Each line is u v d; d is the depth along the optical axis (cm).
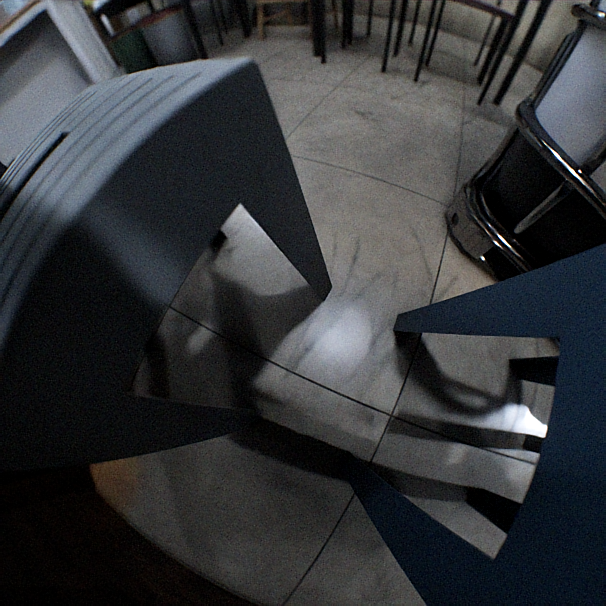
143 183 8.2
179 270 12.5
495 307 18.7
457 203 47.6
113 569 21.5
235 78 8.9
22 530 14.1
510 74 58.9
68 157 7.7
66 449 8.1
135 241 9.2
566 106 16.6
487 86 64.8
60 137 10.0
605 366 6.8
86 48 55.3
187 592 25.6
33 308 5.7
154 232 9.9
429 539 12.4
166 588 24.1
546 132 22.0
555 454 7.7
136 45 93.6
